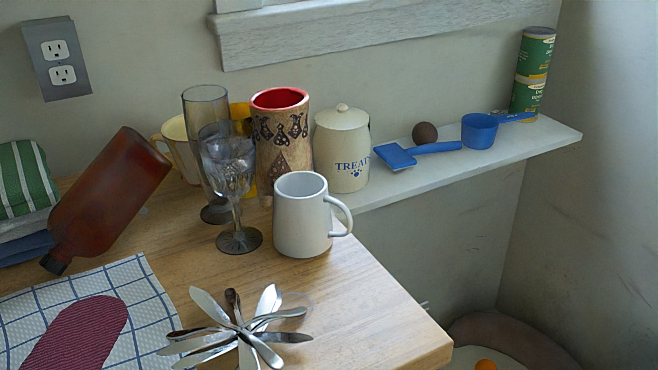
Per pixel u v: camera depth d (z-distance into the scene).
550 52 1.244
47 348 0.593
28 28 0.754
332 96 1.118
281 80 1.042
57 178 0.914
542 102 1.455
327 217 0.712
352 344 0.601
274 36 0.973
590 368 1.558
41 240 0.721
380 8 1.021
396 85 1.189
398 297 0.664
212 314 0.617
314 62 1.058
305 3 0.970
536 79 1.269
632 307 1.372
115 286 0.683
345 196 1.057
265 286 0.682
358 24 1.048
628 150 1.265
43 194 0.698
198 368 0.575
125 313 0.637
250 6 0.923
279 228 0.708
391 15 1.075
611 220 1.359
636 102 1.216
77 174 0.924
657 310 1.310
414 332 0.615
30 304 0.657
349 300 0.660
